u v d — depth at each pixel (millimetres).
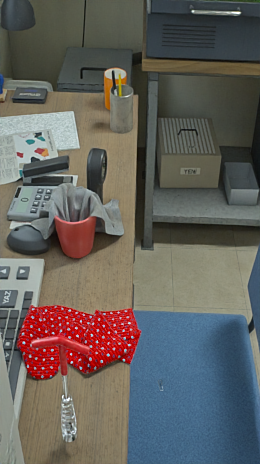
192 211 2287
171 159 2327
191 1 1690
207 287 2192
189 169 2359
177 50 1799
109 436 837
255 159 2520
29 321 944
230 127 2757
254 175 2363
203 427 1173
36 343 679
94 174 1181
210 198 2360
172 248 2363
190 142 2400
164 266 2276
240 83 2623
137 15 2452
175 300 2133
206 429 1170
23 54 2567
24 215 1212
